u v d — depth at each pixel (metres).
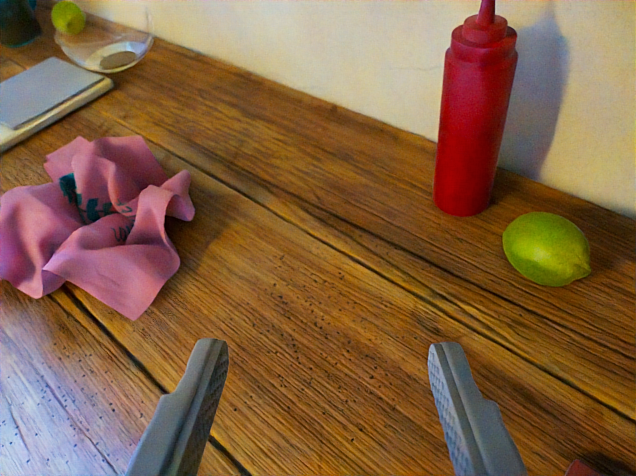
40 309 0.449
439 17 0.470
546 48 0.418
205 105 0.669
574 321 0.382
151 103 0.689
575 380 0.350
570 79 0.420
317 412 0.354
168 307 0.435
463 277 0.423
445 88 0.395
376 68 0.564
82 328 0.429
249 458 0.336
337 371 0.375
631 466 0.306
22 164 0.619
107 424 0.364
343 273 0.441
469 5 0.442
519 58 0.440
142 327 0.423
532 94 0.453
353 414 0.350
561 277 0.375
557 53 0.415
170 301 0.440
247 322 0.415
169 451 0.136
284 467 0.330
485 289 0.412
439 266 0.434
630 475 0.302
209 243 0.485
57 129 0.669
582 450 0.316
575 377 0.351
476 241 0.450
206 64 0.754
